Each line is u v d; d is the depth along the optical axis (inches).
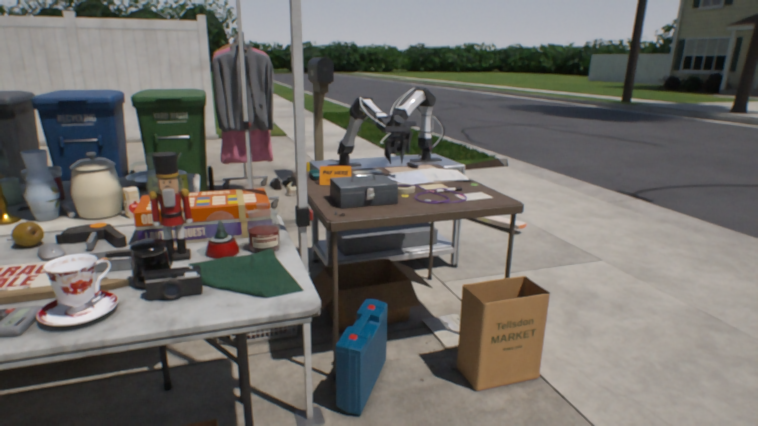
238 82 161.77
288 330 95.75
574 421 72.50
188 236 59.51
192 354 88.06
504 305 75.26
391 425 71.38
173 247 54.83
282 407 74.88
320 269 123.95
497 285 82.50
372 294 93.33
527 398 77.33
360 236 118.57
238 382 80.56
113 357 87.03
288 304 45.08
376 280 107.69
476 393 78.38
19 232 56.67
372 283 107.57
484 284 81.56
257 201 61.86
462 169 118.22
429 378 81.96
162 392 78.03
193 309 44.06
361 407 72.58
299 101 58.19
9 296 44.67
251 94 164.18
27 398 76.46
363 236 118.59
